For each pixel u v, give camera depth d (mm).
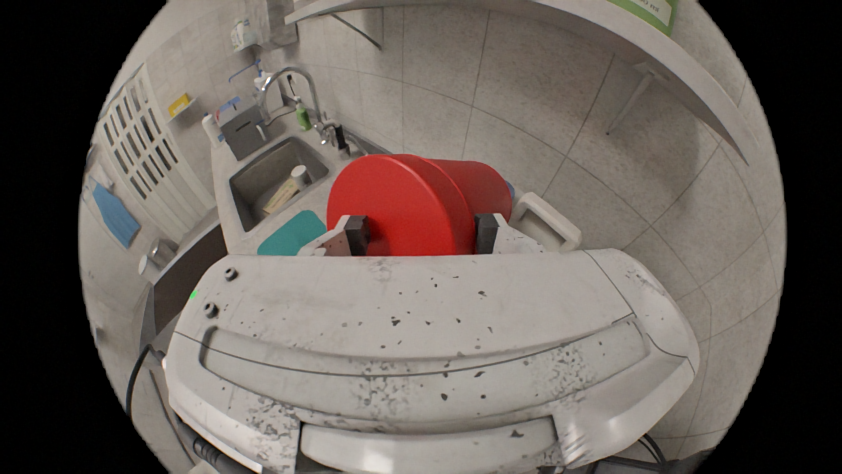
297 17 201
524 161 377
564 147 301
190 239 1387
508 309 56
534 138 331
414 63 376
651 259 269
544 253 77
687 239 189
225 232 512
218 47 668
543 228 297
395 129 575
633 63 118
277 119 916
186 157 1041
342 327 50
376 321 53
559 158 320
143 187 671
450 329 51
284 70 442
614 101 191
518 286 63
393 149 646
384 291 61
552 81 240
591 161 279
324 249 88
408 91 446
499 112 343
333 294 59
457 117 414
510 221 299
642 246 276
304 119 769
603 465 106
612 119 208
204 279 55
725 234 110
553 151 321
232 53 814
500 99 323
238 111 583
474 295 60
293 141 822
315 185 634
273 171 835
